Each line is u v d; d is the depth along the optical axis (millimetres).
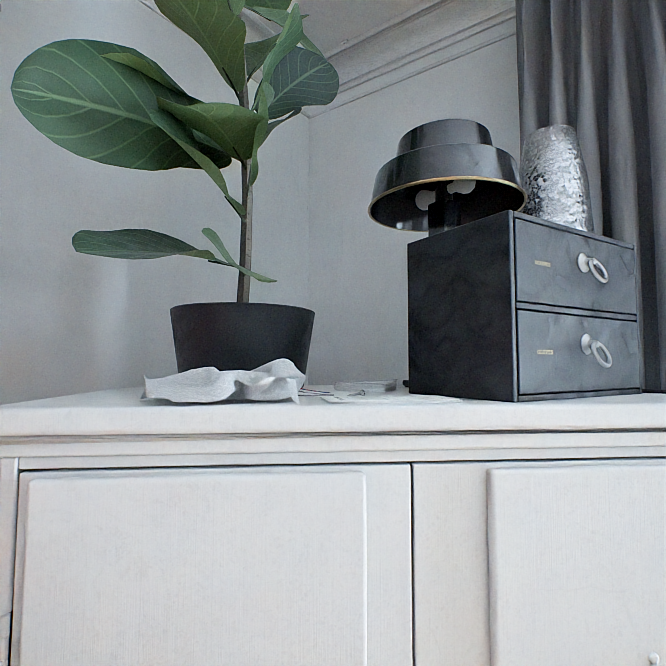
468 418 483
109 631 434
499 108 1328
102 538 439
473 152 722
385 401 499
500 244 534
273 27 1457
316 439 476
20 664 425
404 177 747
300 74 803
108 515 441
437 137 769
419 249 653
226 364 653
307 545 458
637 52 1032
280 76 790
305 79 805
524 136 1118
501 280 530
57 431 442
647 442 514
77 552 436
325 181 1703
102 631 433
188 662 439
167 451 460
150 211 1197
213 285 1357
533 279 541
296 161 1695
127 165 555
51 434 443
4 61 940
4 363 919
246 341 653
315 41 1520
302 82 804
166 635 439
